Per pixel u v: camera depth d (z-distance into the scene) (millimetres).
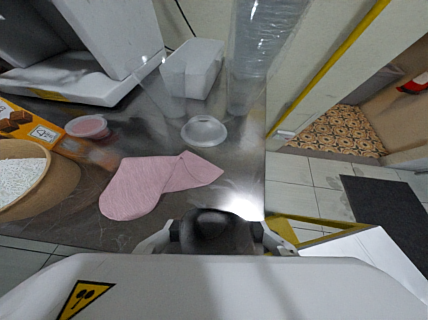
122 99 327
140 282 67
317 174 1104
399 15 342
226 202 203
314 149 1255
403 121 1230
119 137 261
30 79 280
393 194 1039
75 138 253
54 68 309
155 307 57
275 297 61
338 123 1491
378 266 302
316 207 950
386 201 1003
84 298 60
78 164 224
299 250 311
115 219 180
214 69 349
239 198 208
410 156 1025
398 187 1076
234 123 303
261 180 228
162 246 111
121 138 260
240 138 279
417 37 375
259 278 69
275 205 941
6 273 670
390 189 1062
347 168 1156
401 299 61
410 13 336
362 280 69
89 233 171
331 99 604
